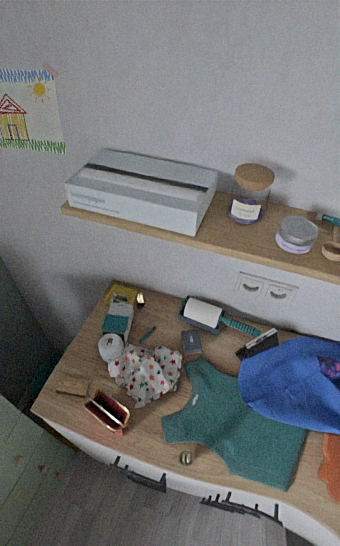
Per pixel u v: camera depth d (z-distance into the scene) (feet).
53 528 3.846
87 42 1.551
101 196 1.738
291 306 2.608
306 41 1.231
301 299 2.505
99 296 3.653
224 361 2.622
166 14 1.333
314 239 1.573
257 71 1.417
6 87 1.933
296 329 2.809
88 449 3.142
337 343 2.702
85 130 2.048
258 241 1.691
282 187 1.863
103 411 2.252
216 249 1.673
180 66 1.535
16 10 1.587
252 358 2.426
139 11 1.361
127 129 1.941
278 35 1.248
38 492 3.377
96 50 1.578
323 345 2.642
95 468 4.451
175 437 2.167
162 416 2.301
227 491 2.268
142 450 2.123
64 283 3.722
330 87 1.326
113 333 2.572
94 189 1.723
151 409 2.336
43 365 5.475
